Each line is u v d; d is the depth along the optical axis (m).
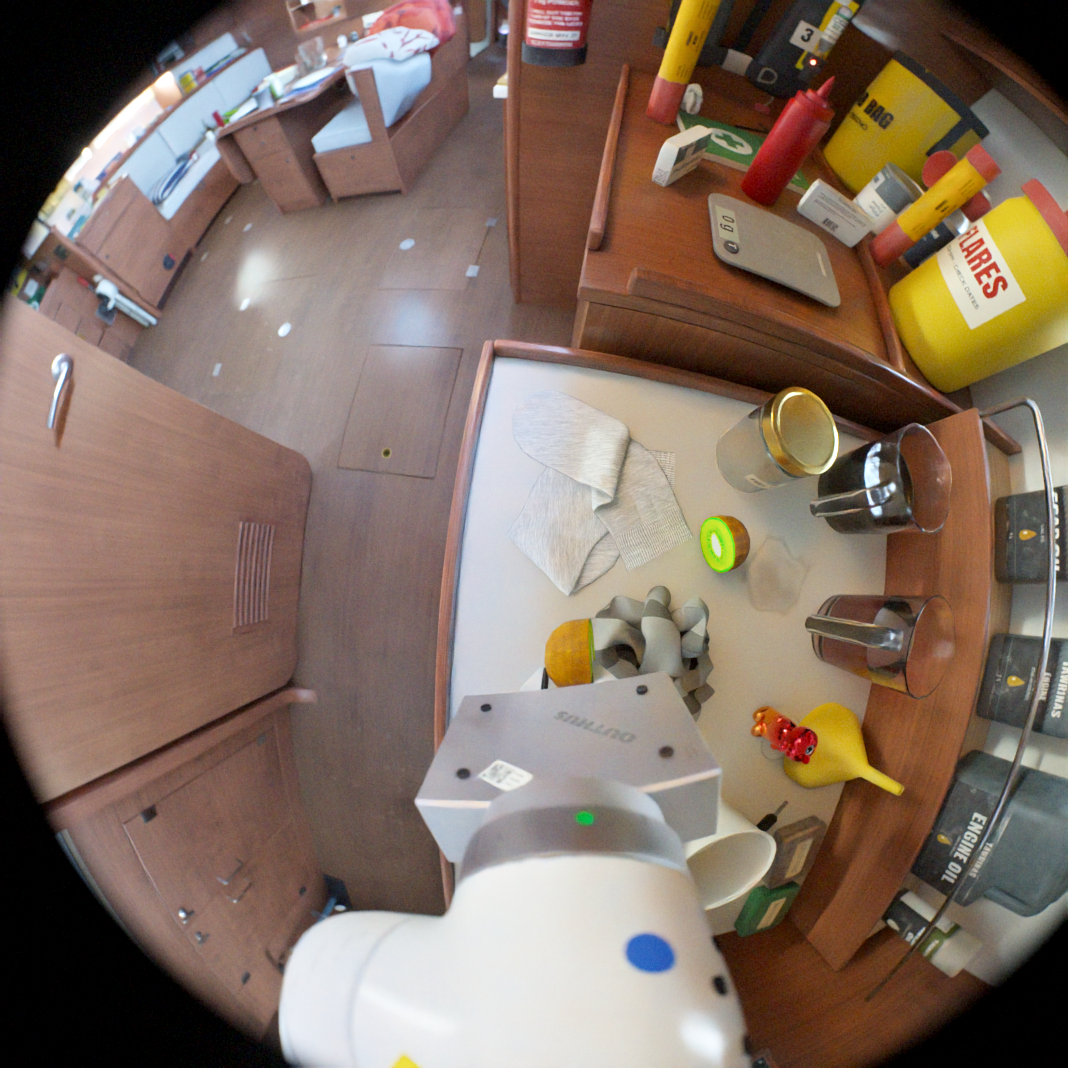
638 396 0.377
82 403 0.181
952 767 0.210
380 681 1.058
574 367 0.371
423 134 1.133
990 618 0.272
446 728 0.300
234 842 0.458
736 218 0.307
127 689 0.272
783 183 0.299
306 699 0.986
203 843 0.336
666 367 0.362
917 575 0.346
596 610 0.346
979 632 0.237
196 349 1.034
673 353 0.376
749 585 0.371
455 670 0.320
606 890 0.056
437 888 0.946
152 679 0.353
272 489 0.857
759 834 0.274
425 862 0.964
